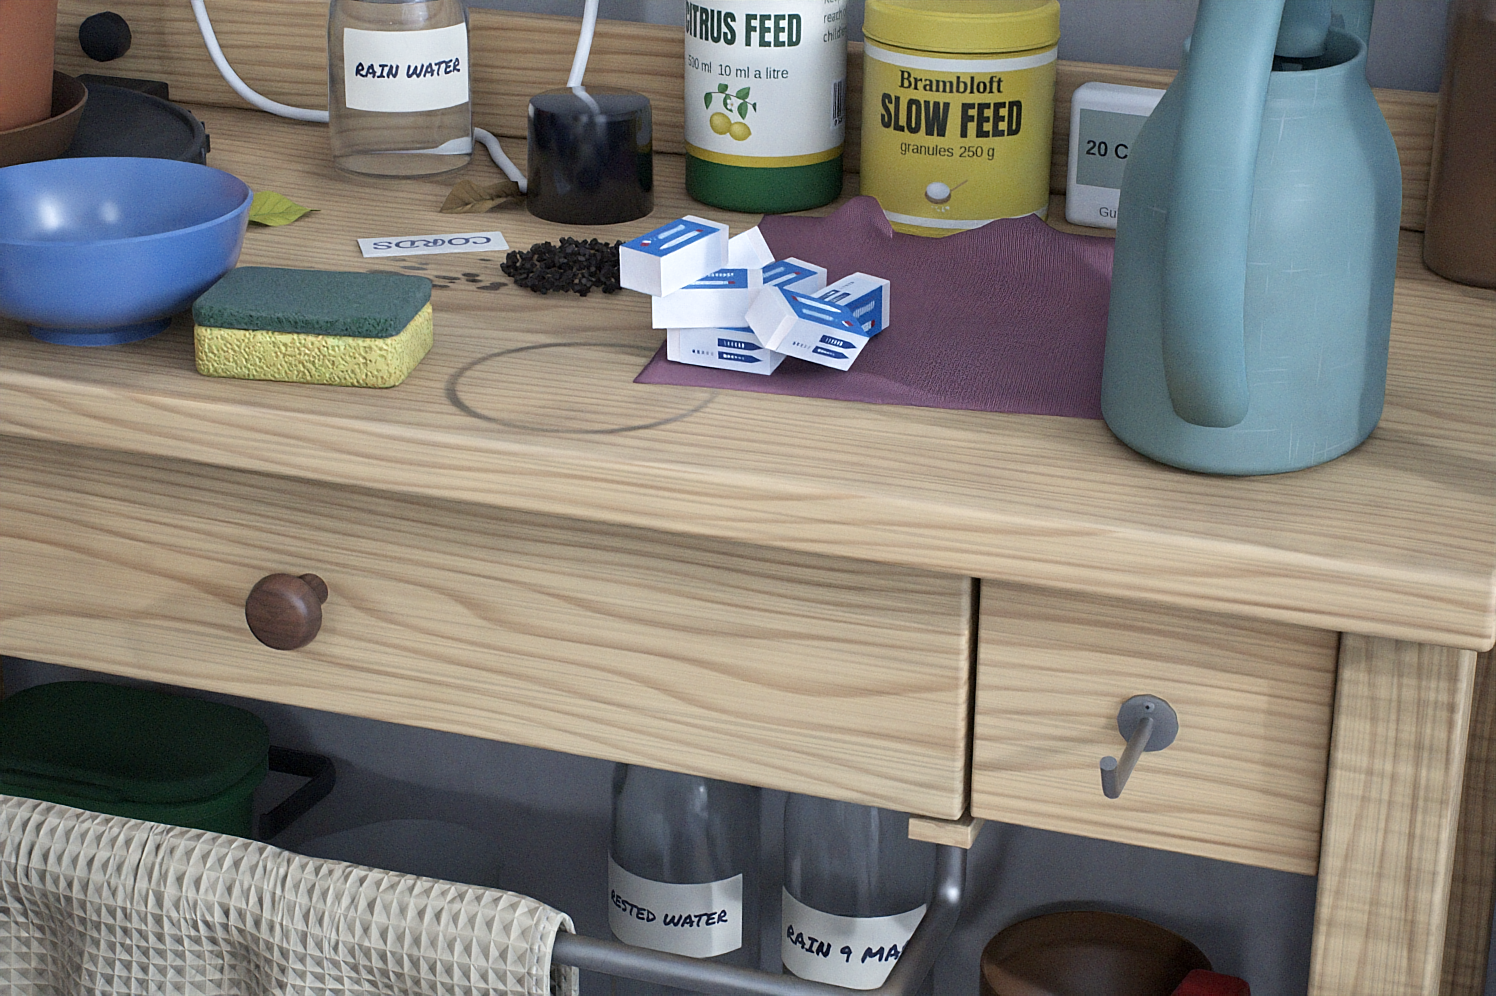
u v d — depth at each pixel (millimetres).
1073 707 1014
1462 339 1135
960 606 1013
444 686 1098
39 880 1103
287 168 1351
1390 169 992
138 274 1071
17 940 1126
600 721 1080
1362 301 985
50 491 1129
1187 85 913
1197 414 970
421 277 1100
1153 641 995
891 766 1044
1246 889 1458
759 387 1067
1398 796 971
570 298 1170
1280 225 955
